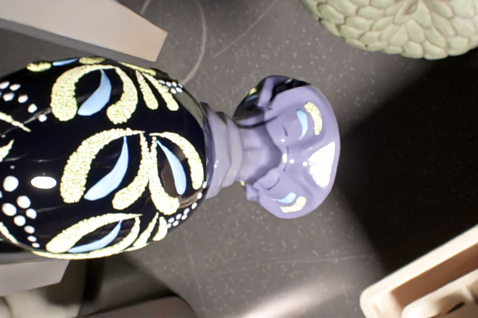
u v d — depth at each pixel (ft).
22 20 0.276
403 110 0.945
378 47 0.763
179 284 1.367
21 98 0.312
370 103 0.985
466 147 0.881
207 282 1.300
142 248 1.450
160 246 1.401
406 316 0.619
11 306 1.804
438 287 0.754
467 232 0.567
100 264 1.585
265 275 1.181
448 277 0.783
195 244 1.316
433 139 0.915
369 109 0.987
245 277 1.220
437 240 0.926
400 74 0.943
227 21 1.187
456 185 0.897
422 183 0.935
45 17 0.284
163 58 1.330
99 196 0.320
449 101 0.892
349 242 1.038
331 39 1.024
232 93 1.196
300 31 1.067
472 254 0.852
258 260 1.190
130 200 0.331
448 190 0.907
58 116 0.311
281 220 1.140
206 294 1.306
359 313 1.038
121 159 0.323
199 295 1.323
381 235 0.994
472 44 0.729
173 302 1.331
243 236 1.213
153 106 0.343
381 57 0.963
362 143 1.002
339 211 1.047
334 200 1.052
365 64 0.984
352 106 1.009
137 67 0.365
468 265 0.834
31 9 0.276
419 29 0.732
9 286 0.366
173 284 1.382
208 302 1.305
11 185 0.303
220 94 1.219
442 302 0.601
